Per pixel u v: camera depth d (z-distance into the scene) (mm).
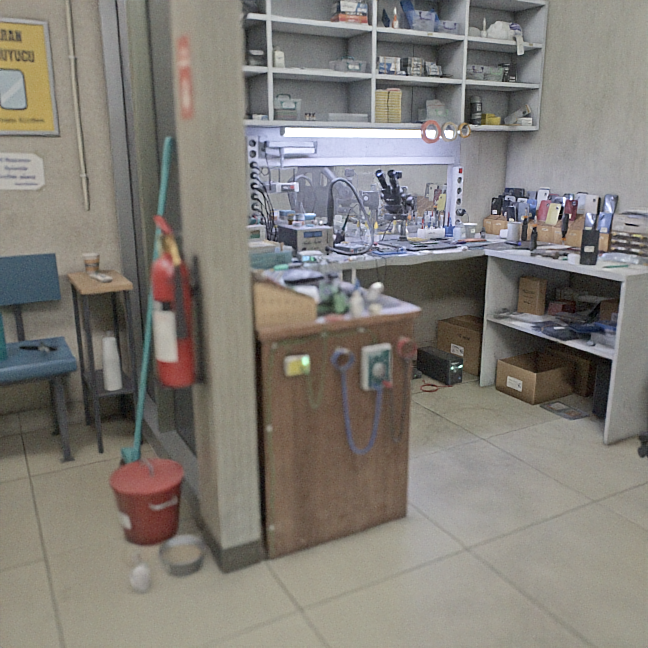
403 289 3786
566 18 3431
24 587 1887
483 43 3427
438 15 3464
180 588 1881
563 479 2498
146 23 2294
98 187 2853
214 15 1559
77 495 2393
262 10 2830
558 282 3579
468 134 3423
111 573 1948
